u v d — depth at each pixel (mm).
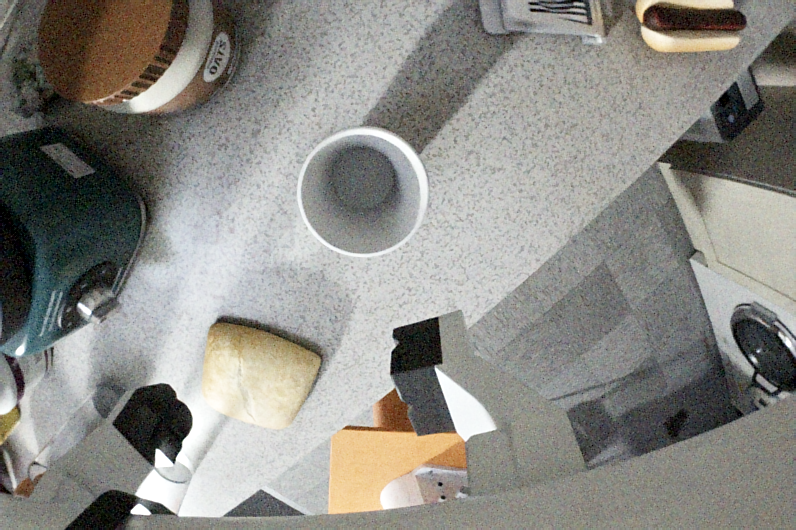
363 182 319
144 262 340
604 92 296
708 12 223
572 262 1343
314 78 286
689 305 1459
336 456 634
